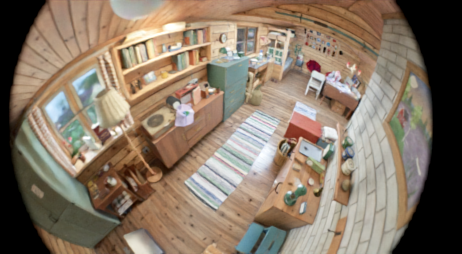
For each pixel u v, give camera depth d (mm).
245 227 1313
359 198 355
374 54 631
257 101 2994
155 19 902
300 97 3488
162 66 1470
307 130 1947
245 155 2108
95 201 845
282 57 3637
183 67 1573
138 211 1356
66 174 655
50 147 412
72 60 533
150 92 1496
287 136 2287
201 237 1216
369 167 386
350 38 772
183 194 1629
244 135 2419
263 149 2195
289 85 4012
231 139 2350
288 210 795
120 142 1364
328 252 287
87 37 447
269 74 3982
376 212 170
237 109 2979
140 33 892
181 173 1863
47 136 389
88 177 1011
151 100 1558
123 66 1055
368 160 420
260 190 1678
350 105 2492
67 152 717
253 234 1077
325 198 745
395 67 198
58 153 512
